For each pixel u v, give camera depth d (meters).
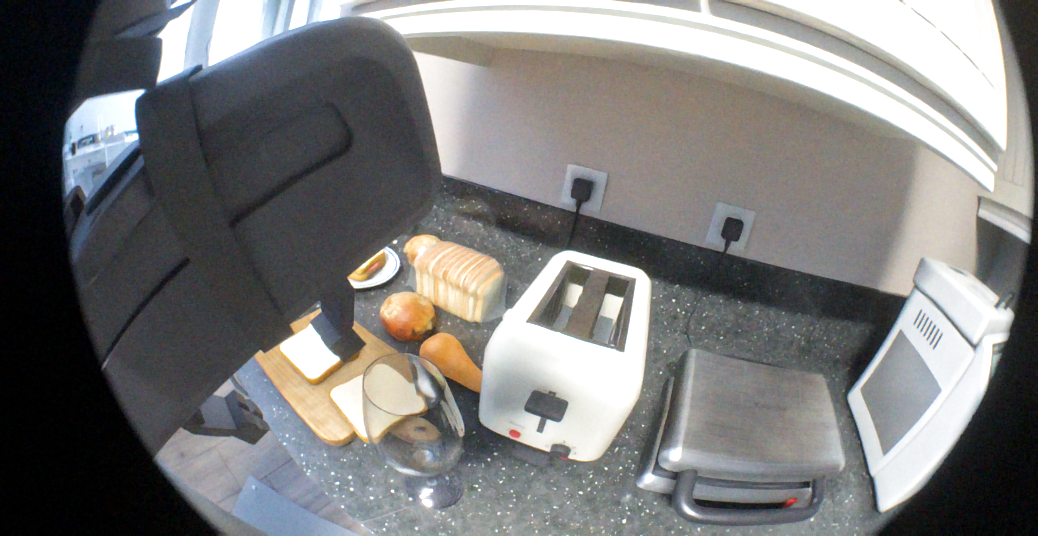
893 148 0.349
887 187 0.367
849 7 0.127
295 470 0.474
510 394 0.265
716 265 0.533
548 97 0.624
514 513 0.197
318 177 0.065
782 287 0.482
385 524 0.136
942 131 0.107
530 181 0.671
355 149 0.073
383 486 0.187
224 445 0.333
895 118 0.137
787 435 0.197
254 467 0.354
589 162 0.615
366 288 0.547
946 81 0.084
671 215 0.569
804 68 0.172
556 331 0.294
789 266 0.485
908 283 0.339
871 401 0.217
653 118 0.554
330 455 0.196
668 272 0.573
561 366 0.252
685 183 0.550
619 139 0.585
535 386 0.252
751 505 0.168
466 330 0.511
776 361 0.468
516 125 0.661
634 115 0.566
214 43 0.988
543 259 0.673
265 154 0.052
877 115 0.146
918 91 0.116
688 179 0.547
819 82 0.167
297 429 0.206
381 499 0.168
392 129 0.080
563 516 0.198
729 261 0.522
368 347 0.385
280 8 1.329
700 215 0.547
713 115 0.510
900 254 0.355
